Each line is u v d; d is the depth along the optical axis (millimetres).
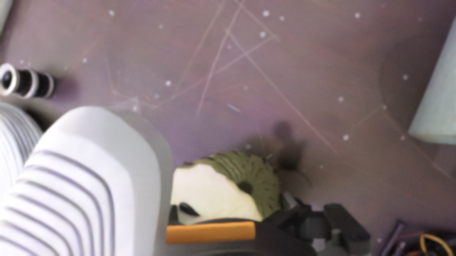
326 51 252
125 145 53
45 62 323
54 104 320
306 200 258
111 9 301
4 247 51
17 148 271
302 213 179
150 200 54
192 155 282
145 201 54
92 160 50
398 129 239
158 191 56
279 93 262
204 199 222
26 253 52
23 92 284
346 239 137
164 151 63
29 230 51
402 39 237
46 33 323
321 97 254
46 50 322
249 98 269
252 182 216
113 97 301
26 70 284
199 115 279
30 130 295
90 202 51
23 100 332
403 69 237
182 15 282
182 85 283
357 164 248
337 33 250
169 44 286
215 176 214
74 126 51
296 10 258
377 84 243
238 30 270
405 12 236
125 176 51
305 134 258
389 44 240
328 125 253
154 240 56
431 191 233
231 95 272
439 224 231
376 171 244
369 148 245
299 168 259
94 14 305
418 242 235
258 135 267
